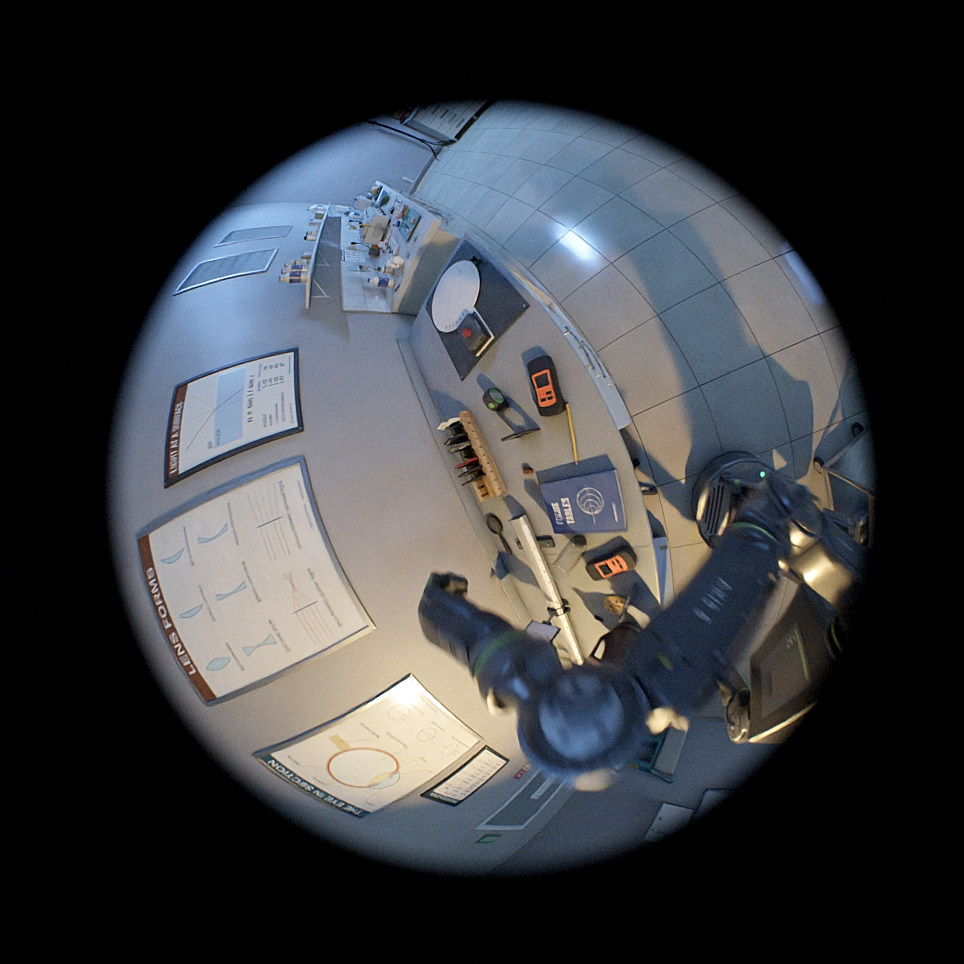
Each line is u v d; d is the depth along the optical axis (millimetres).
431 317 646
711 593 67
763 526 63
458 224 726
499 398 541
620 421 567
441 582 215
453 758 388
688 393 655
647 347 715
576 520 499
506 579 841
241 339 282
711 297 319
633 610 457
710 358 489
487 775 393
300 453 478
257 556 318
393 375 771
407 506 691
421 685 491
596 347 919
